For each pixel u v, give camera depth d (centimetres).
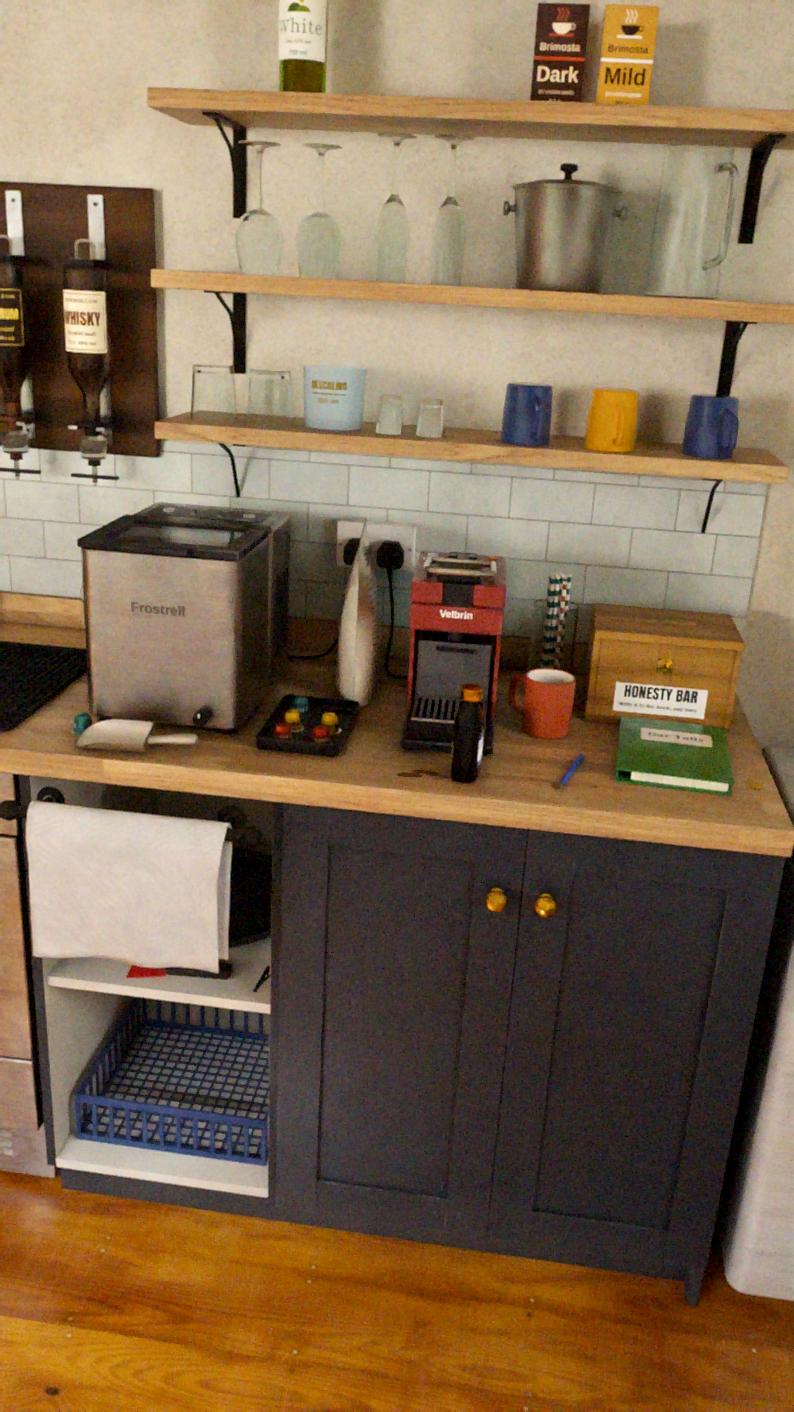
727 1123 176.8
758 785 170.4
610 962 170.8
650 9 168.0
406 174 191.6
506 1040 181.0
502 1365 180.4
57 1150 201.3
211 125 192.1
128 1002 232.3
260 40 187.7
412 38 184.5
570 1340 185.3
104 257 200.2
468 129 179.6
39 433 213.2
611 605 200.9
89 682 178.0
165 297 204.0
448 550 212.0
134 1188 207.6
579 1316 189.8
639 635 185.1
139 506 217.3
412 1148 187.9
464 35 183.4
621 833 160.2
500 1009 175.4
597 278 180.2
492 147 188.4
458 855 167.2
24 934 185.9
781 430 197.4
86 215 198.5
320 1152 190.9
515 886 167.7
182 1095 218.2
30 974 189.8
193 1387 174.1
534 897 167.9
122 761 167.4
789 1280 188.3
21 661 204.8
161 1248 198.5
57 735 175.1
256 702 186.9
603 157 186.7
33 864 166.8
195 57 189.9
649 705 190.1
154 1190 207.1
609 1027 174.7
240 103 172.2
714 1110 176.3
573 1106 180.6
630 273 192.1
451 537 211.0
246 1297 189.9
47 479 218.0
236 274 180.8
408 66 186.0
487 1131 183.6
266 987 189.3
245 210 196.6
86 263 193.6
